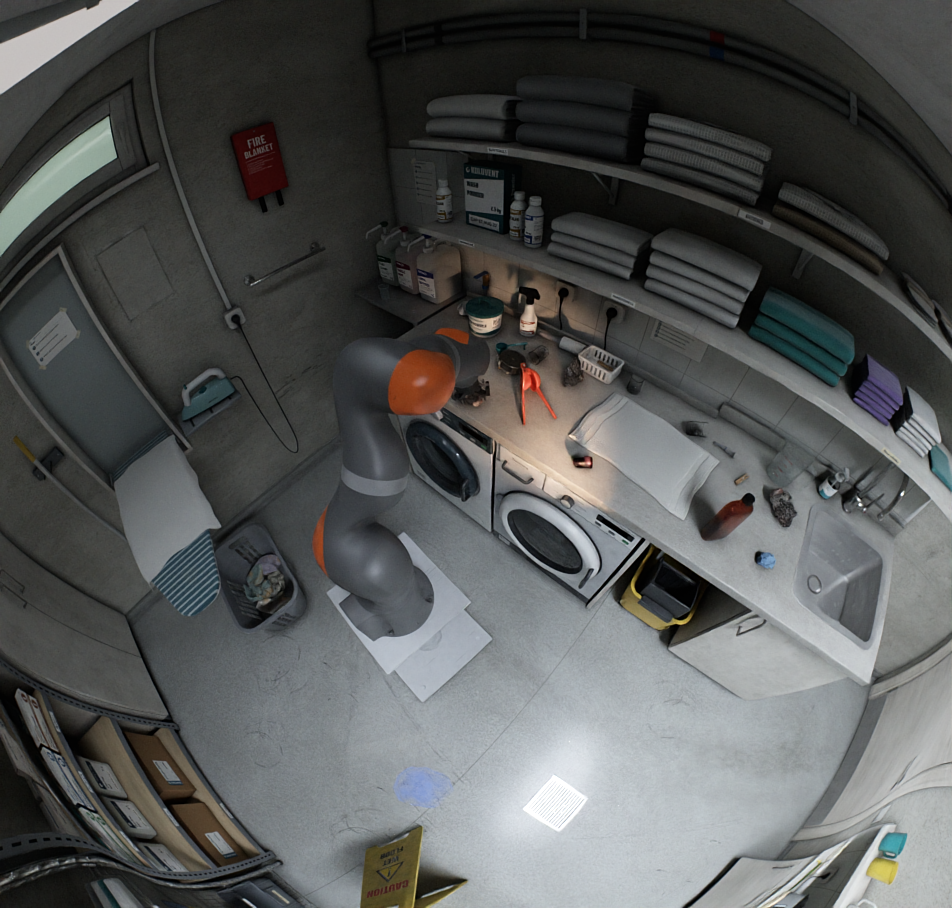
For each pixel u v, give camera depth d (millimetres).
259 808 1090
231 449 1785
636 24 577
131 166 806
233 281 1368
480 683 1531
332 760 1295
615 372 1344
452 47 977
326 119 1231
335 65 1077
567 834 1064
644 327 1307
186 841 583
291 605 1516
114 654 1200
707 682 1430
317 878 874
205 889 423
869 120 307
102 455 1199
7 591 635
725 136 560
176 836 581
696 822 988
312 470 2302
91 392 1060
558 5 665
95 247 831
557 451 1196
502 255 1179
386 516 2091
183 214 1047
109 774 638
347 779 1243
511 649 1625
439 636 1584
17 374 714
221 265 1287
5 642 437
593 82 668
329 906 749
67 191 635
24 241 552
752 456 1149
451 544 1977
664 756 1243
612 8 589
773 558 880
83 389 1025
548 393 1360
